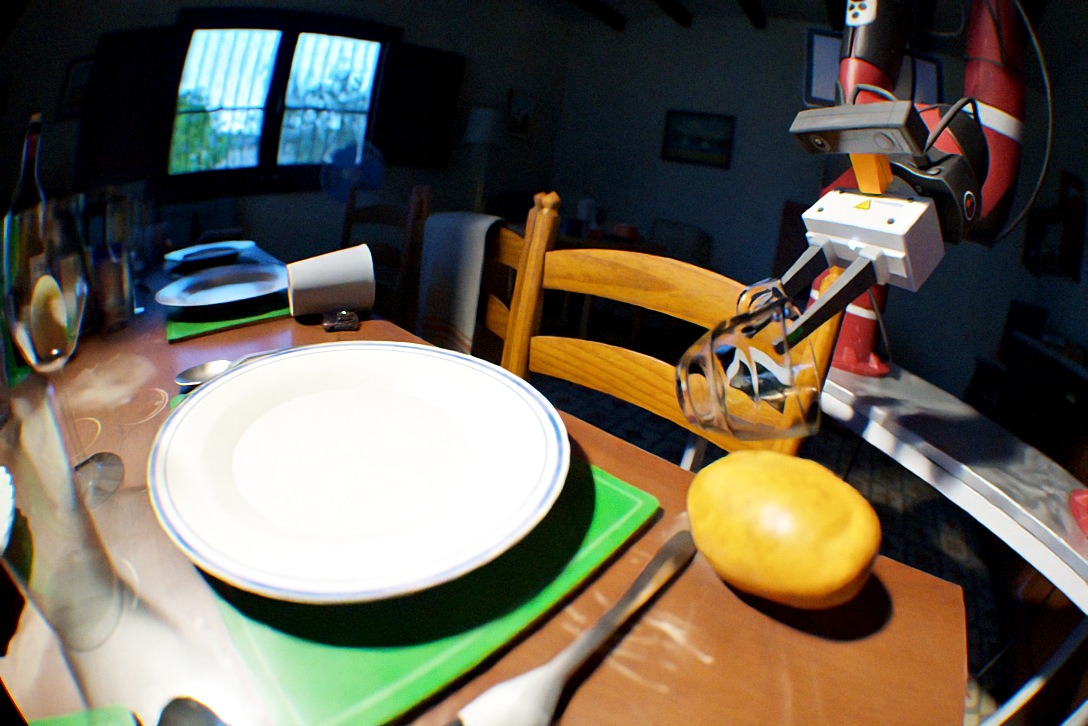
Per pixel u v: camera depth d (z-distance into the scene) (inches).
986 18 6.99
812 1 73.74
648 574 6.95
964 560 42.01
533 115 141.16
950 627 5.06
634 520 8.34
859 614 6.03
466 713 4.17
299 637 4.36
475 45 110.26
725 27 103.45
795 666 5.13
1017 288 67.81
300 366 10.89
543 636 5.73
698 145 122.20
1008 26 6.10
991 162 11.60
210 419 7.54
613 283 20.92
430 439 9.70
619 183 143.21
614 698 4.75
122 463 5.95
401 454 8.94
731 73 108.19
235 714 2.84
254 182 77.11
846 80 13.27
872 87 8.69
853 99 9.40
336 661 4.23
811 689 4.63
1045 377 37.09
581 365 22.55
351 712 3.58
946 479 12.70
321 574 4.86
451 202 129.83
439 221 30.84
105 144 37.42
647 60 123.69
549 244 22.42
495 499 7.39
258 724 2.90
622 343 103.58
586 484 9.30
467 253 28.62
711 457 69.32
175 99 49.80
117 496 5.05
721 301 17.82
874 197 9.98
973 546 44.70
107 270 12.95
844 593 4.92
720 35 105.54
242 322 15.15
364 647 4.61
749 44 101.05
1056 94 32.37
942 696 3.57
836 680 4.69
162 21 35.00
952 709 3.18
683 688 4.93
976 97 10.64
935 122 9.14
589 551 7.38
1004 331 71.51
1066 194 36.43
